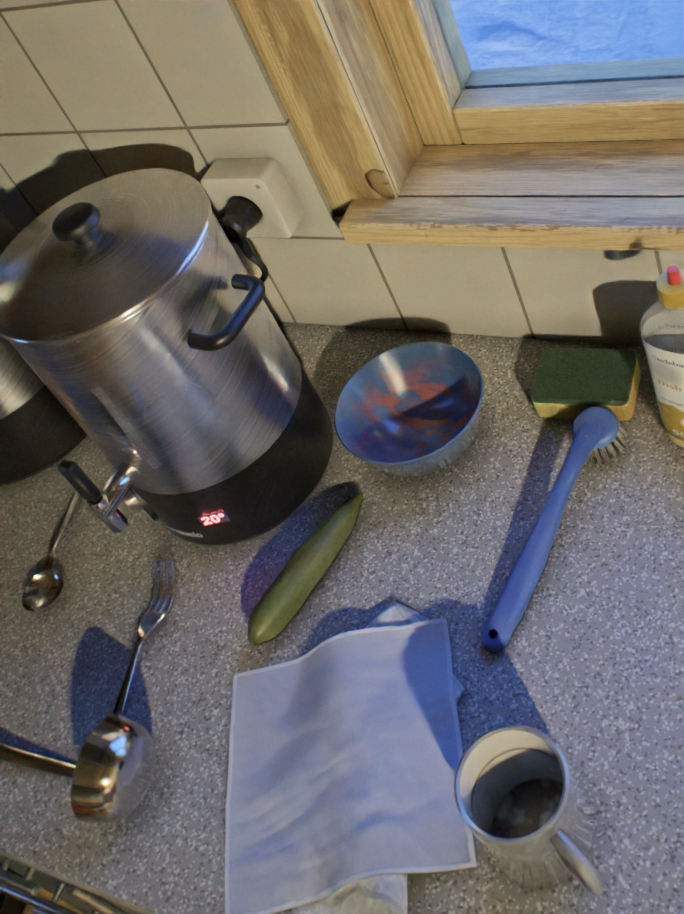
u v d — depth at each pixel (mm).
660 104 951
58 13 1020
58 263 901
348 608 969
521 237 966
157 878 852
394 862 780
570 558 931
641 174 955
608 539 932
